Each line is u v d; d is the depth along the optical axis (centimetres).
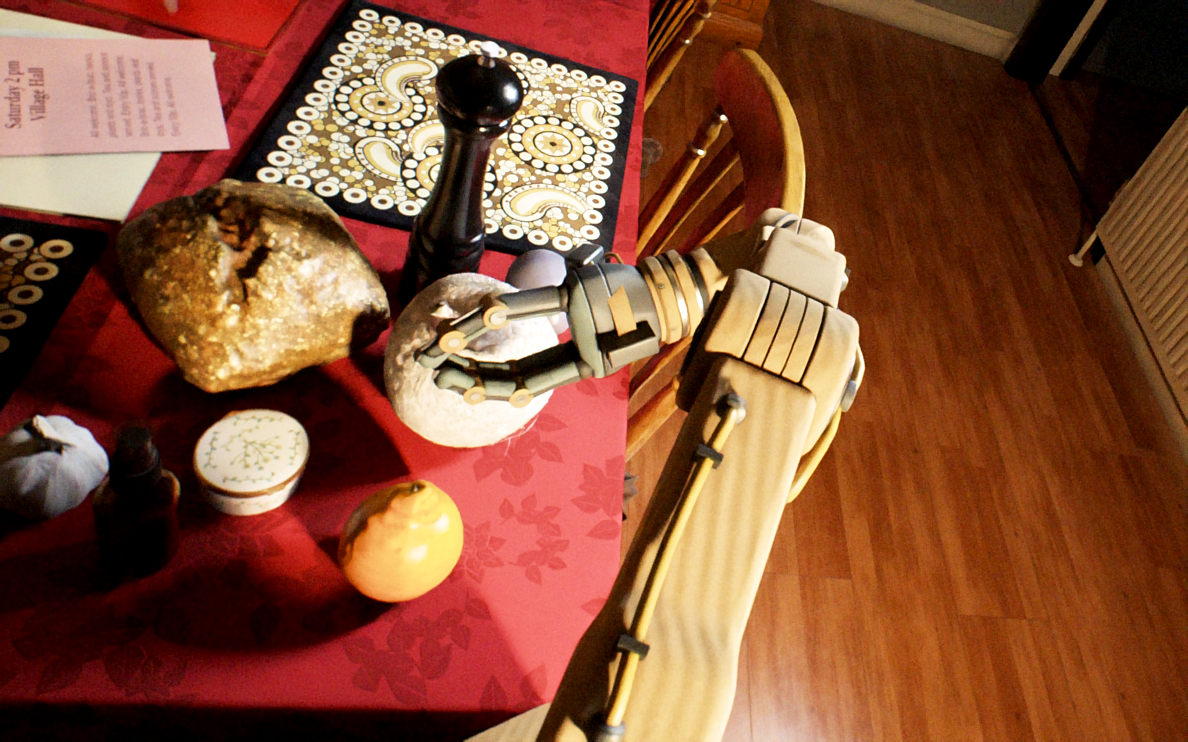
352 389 69.3
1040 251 261.8
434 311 63.4
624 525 151.5
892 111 286.8
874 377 199.1
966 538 177.3
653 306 60.9
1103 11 340.2
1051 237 269.7
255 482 59.0
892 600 161.0
